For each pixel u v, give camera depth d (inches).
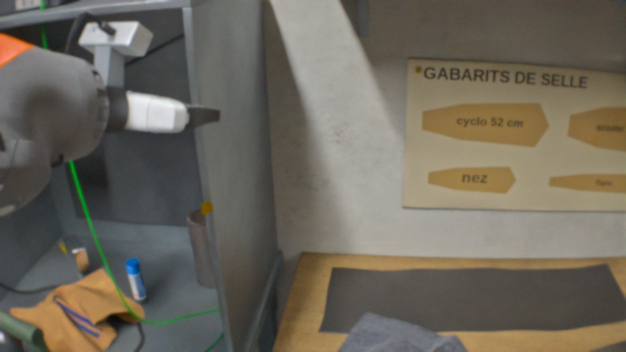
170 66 38.78
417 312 36.62
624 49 33.75
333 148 40.43
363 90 38.22
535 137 37.53
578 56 34.69
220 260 28.82
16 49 14.78
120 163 42.12
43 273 41.11
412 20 35.60
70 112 16.40
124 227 45.71
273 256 42.86
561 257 41.76
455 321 35.42
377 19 35.92
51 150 16.26
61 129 16.20
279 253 44.34
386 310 37.02
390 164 40.35
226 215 29.79
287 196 42.70
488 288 38.62
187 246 45.49
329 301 38.23
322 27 36.68
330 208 42.64
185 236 45.11
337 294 38.97
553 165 38.22
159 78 39.30
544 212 40.24
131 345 33.67
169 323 36.01
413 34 36.00
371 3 35.50
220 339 34.57
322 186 41.91
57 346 31.71
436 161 39.46
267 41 37.62
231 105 30.04
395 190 41.21
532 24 34.35
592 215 39.74
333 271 41.71
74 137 16.93
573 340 32.15
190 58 24.01
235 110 30.88
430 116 38.07
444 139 38.65
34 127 14.63
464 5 34.60
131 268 36.39
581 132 36.78
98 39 19.31
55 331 32.69
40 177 14.79
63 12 23.76
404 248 43.31
